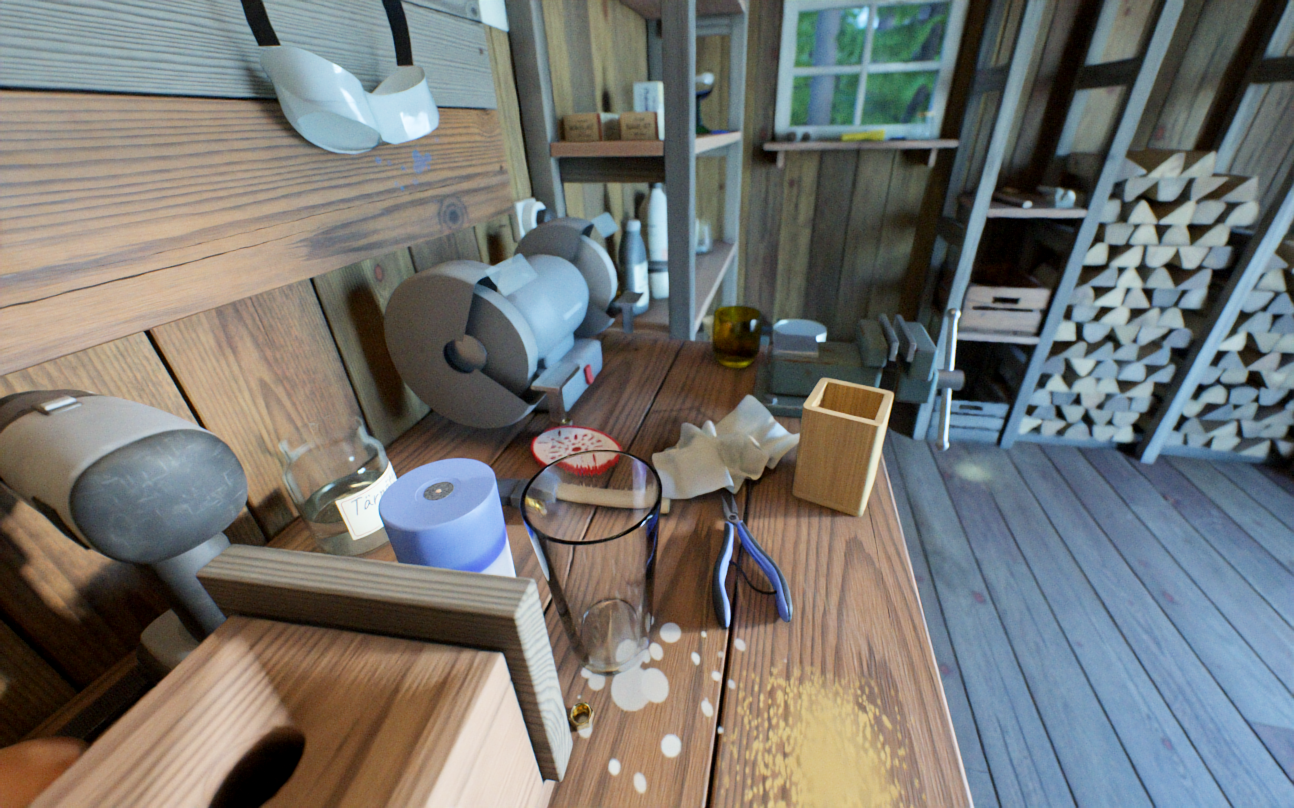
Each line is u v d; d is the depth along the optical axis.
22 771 0.216
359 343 0.564
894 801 0.282
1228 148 1.724
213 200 0.390
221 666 0.213
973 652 1.285
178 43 0.359
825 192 2.140
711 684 0.344
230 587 0.228
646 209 1.207
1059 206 1.654
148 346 0.375
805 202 2.177
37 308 0.303
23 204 0.293
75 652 0.349
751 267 2.368
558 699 0.261
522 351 0.534
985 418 2.042
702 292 1.214
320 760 0.180
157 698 0.202
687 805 0.283
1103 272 1.719
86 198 0.320
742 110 1.522
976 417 2.049
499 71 0.780
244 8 0.375
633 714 0.327
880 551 0.446
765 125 2.068
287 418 0.488
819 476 0.487
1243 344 1.724
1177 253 1.659
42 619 0.332
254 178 0.418
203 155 0.381
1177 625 1.340
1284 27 1.556
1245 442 1.912
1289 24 1.551
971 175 1.991
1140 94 1.444
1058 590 1.448
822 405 0.516
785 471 0.551
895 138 1.909
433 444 0.615
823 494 0.494
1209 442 1.942
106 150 0.327
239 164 0.406
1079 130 1.846
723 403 0.689
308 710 0.196
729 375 0.766
